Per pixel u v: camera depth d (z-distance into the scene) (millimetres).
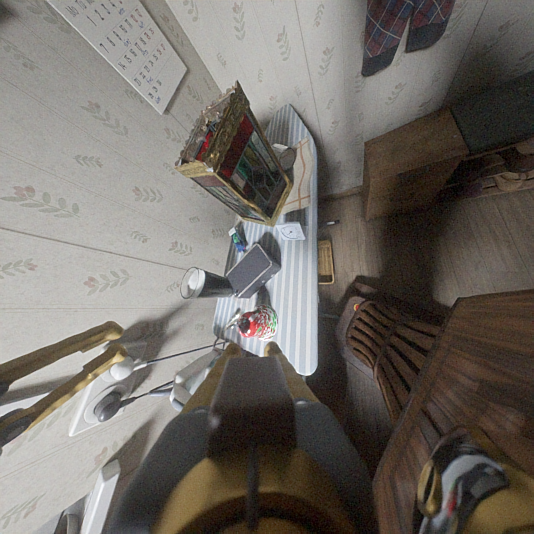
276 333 333
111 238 336
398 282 853
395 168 670
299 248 372
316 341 285
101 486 278
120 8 371
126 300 351
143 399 366
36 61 267
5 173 236
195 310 501
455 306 195
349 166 973
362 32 495
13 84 247
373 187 762
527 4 421
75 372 281
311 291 319
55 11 289
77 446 277
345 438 55
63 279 276
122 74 366
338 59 556
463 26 464
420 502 72
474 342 134
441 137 606
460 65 536
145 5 430
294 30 507
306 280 333
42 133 267
